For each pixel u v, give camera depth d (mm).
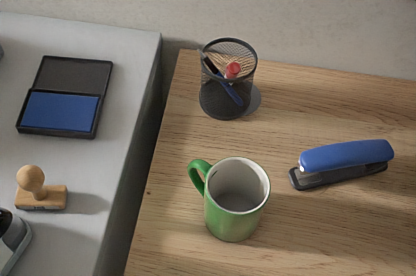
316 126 747
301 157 650
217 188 648
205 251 630
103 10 797
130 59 768
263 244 639
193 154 711
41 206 609
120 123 700
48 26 801
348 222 661
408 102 780
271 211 665
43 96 704
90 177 650
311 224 657
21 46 774
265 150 719
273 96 776
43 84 730
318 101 774
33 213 618
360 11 720
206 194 571
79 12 809
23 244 581
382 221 663
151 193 673
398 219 666
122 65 760
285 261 627
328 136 738
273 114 756
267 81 793
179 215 657
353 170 697
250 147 721
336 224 658
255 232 647
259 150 719
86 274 578
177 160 704
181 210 661
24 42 779
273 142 728
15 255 572
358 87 793
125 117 706
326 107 768
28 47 774
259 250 634
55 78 737
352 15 728
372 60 799
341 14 730
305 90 786
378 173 705
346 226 657
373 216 667
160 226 647
